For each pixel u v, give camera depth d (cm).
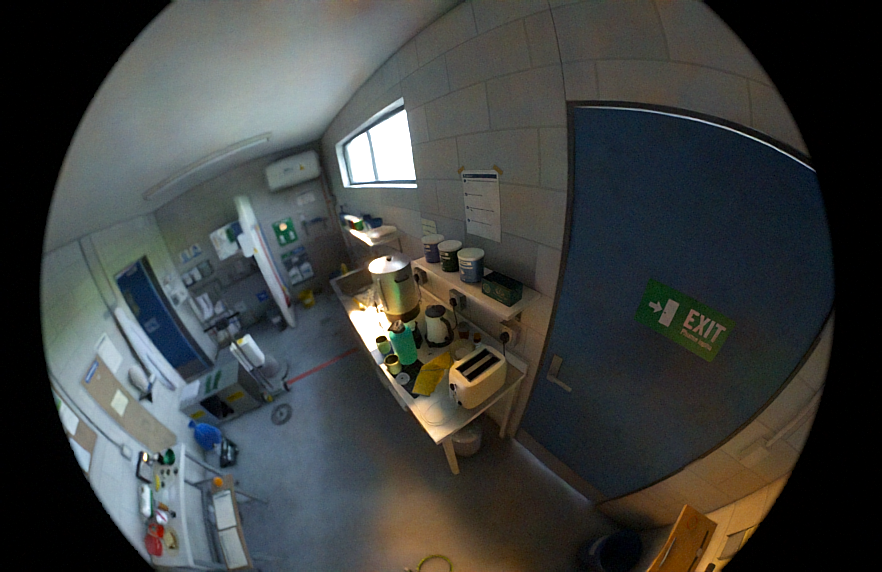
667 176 32.4
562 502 104.4
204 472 112.1
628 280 52.9
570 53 32.6
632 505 64.0
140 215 127.0
